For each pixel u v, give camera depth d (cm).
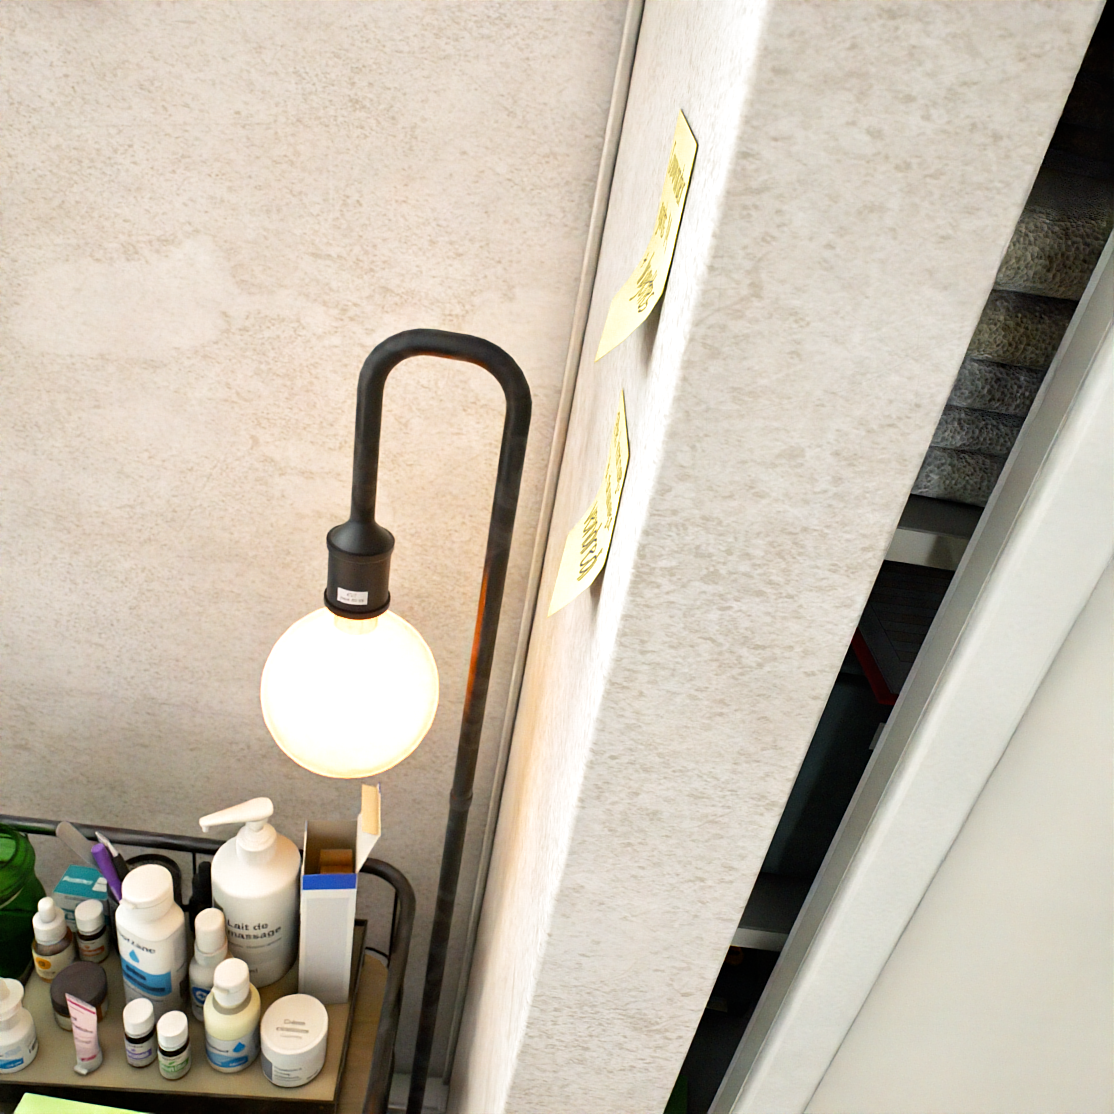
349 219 80.8
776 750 34.8
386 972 101.4
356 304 84.6
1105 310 29.1
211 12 73.1
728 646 32.4
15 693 108.8
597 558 39.1
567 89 75.3
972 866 41.7
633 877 38.5
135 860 91.5
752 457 28.7
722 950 40.7
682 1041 44.2
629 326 34.1
